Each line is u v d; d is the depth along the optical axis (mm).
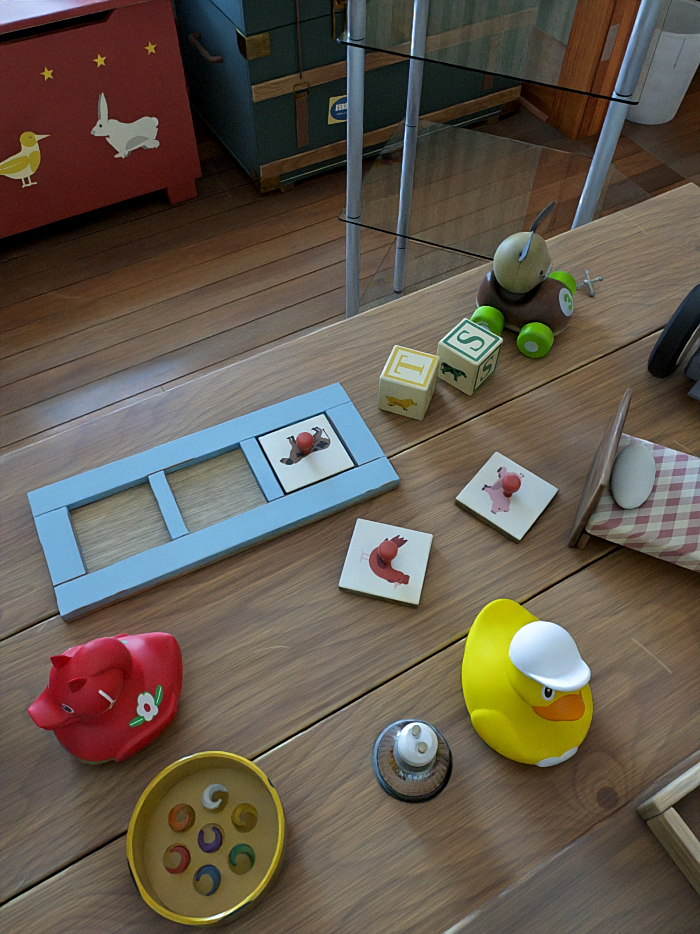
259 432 581
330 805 437
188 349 1659
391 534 535
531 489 559
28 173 1698
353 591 512
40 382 1596
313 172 2005
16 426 1526
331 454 569
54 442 588
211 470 569
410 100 1378
